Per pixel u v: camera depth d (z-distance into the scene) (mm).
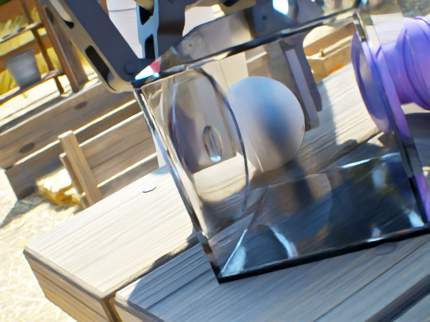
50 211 3508
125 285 333
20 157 3881
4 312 2628
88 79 6648
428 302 228
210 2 389
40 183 3721
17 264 3028
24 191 3910
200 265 317
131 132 2945
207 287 296
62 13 362
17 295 2725
